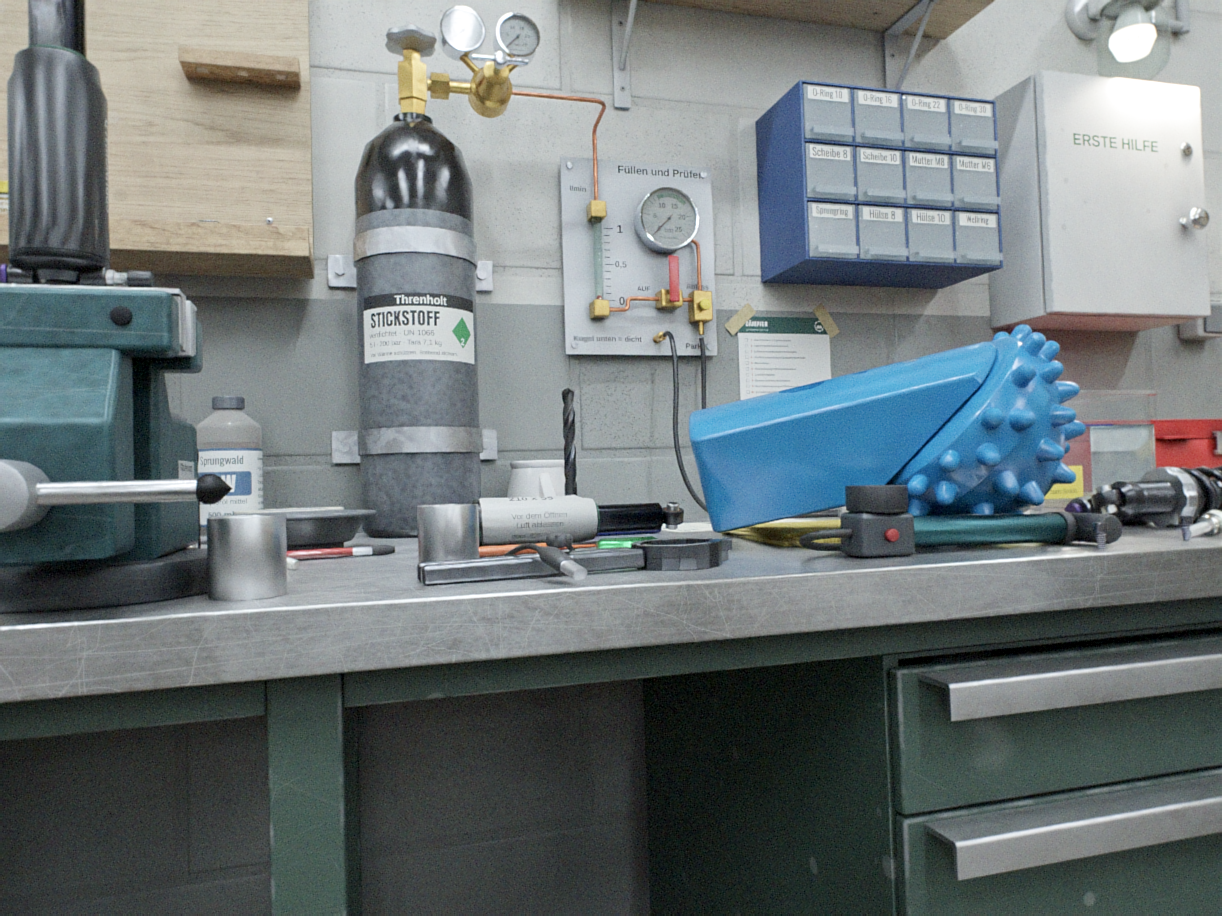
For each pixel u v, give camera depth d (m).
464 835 1.124
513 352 1.163
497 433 1.153
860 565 0.547
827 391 0.673
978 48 1.389
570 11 1.203
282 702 0.477
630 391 1.206
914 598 0.538
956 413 0.641
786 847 0.744
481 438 1.031
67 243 0.447
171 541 0.520
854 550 0.593
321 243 1.101
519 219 1.172
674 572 0.540
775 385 1.265
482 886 1.127
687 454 1.229
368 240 0.976
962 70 1.379
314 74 1.108
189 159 1.024
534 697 1.154
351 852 1.025
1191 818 0.605
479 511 0.763
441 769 1.118
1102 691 0.588
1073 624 0.631
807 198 1.137
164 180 1.016
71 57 0.454
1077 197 1.269
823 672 0.677
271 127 1.051
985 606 0.552
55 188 0.445
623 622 0.486
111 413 0.414
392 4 1.136
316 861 0.479
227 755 1.049
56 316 0.422
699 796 0.939
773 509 0.671
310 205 1.060
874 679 0.608
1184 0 1.484
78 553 0.405
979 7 1.272
